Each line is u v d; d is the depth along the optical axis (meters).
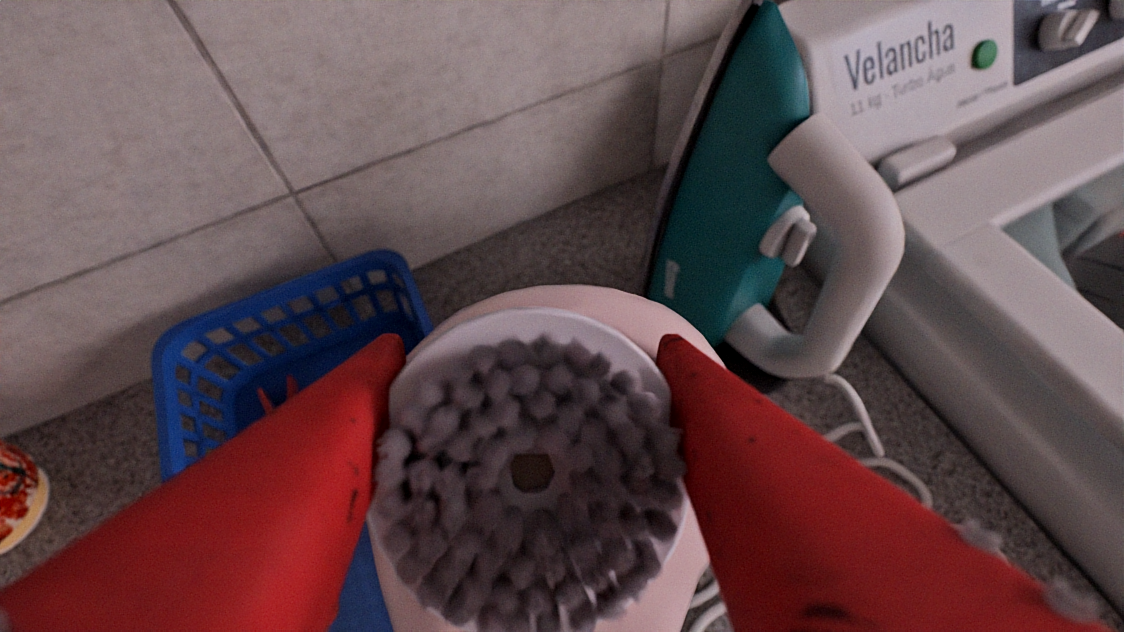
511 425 0.080
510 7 0.383
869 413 0.436
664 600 0.103
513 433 0.083
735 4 0.470
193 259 0.414
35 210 0.340
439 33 0.374
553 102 0.459
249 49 0.329
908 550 0.054
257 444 0.067
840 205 0.291
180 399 0.465
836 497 0.061
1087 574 0.377
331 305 0.453
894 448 0.421
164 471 0.357
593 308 0.103
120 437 0.450
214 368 0.479
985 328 0.414
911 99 0.452
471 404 0.079
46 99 0.302
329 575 0.062
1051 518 0.385
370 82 0.377
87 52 0.295
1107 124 0.460
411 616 0.100
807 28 0.417
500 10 0.381
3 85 0.289
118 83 0.312
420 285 0.515
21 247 0.353
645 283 0.426
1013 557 0.380
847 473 0.065
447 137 0.437
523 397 0.090
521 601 0.084
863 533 0.056
